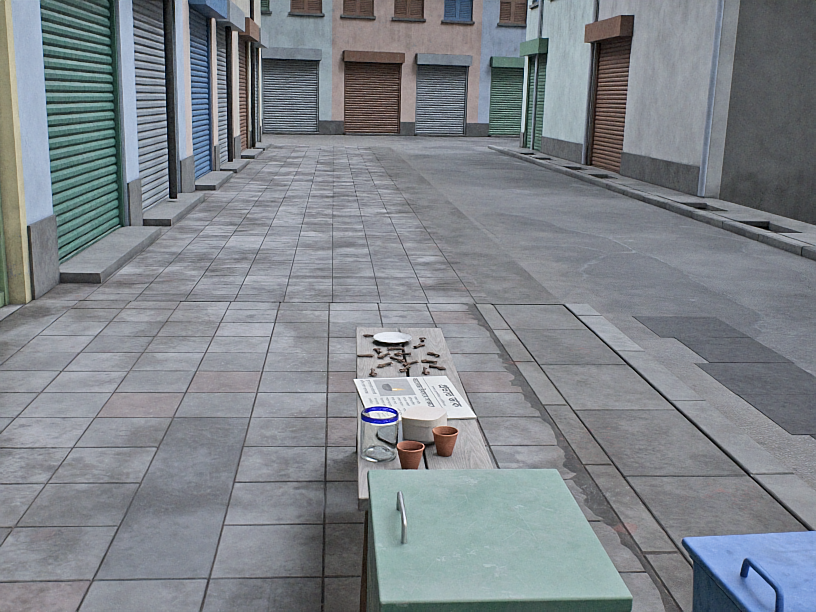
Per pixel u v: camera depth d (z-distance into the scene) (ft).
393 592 4.307
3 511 8.756
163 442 10.570
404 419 7.002
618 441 10.986
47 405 11.708
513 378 13.353
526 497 5.375
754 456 10.562
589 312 17.575
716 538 4.874
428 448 6.936
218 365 13.596
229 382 12.822
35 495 9.122
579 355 14.652
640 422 11.660
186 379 12.895
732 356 14.770
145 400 11.987
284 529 8.541
